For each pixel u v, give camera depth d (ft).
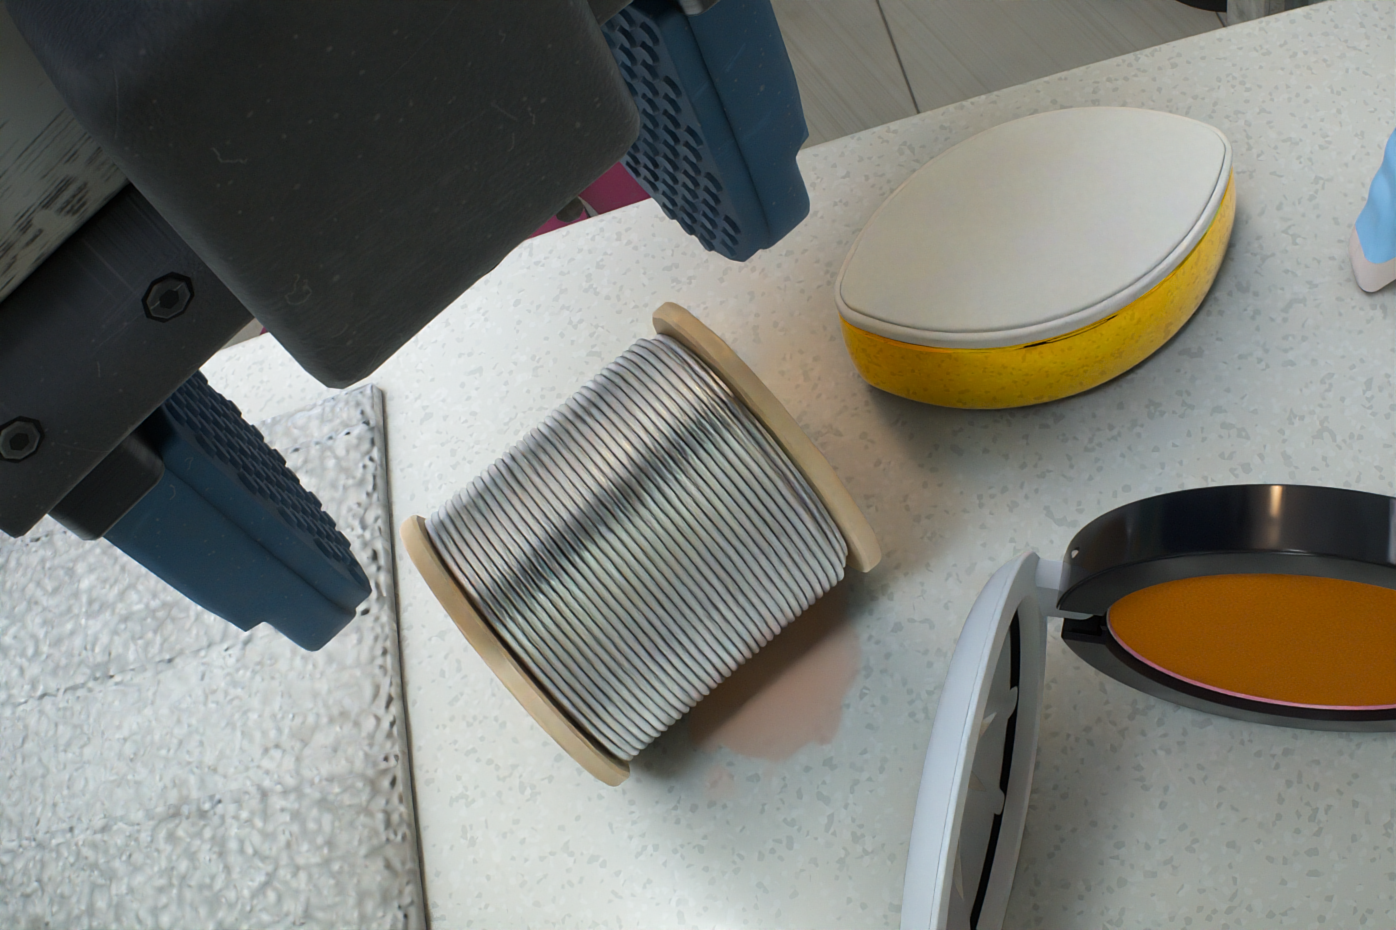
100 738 0.898
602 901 0.775
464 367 0.969
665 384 0.702
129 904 0.835
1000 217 0.793
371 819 0.818
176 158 0.258
